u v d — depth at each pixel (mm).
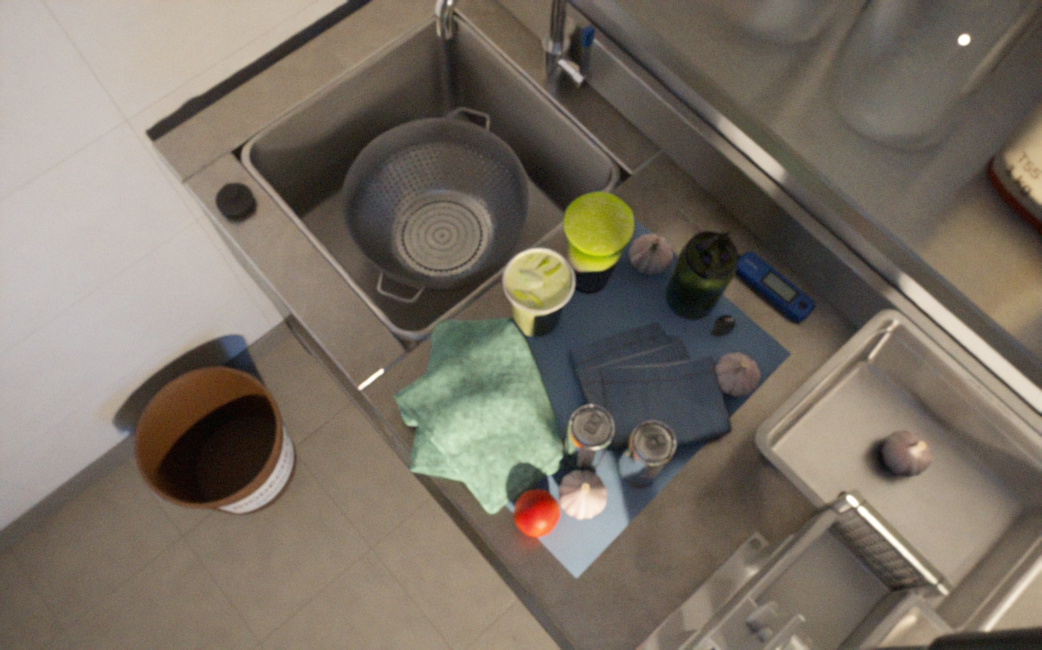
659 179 1252
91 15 1076
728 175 1175
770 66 647
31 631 1816
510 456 1058
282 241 1204
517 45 1340
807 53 652
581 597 1029
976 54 654
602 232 1041
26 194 1211
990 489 1086
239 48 1290
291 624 1830
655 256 1158
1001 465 1070
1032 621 1027
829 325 1169
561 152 1367
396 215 1478
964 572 1045
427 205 1493
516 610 1848
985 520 1071
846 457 1099
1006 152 581
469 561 1885
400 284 1456
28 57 1058
